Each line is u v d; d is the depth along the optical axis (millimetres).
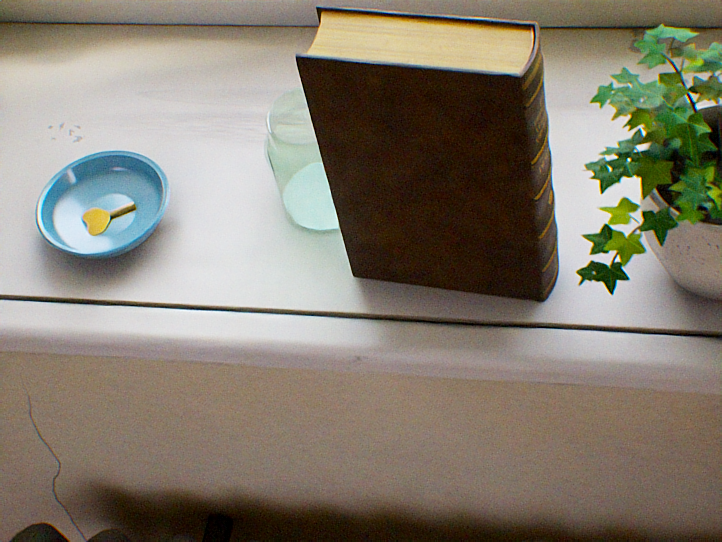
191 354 1083
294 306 1078
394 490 1271
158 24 1275
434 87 899
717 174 943
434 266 1047
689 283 1003
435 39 905
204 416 1225
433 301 1062
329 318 1069
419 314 1057
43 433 1297
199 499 1348
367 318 1071
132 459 1308
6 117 1237
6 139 1222
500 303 1052
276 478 1290
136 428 1261
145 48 1259
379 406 1165
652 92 904
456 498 1263
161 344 1083
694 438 1124
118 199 1154
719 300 1025
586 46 1181
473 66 887
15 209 1176
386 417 1177
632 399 1096
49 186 1151
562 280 1055
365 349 1048
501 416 1146
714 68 951
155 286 1109
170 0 1247
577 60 1174
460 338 1040
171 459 1295
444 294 1064
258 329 1072
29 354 1193
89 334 1095
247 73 1223
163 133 1199
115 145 1199
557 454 1177
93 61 1260
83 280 1123
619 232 933
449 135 931
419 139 941
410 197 991
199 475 1310
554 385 1099
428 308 1059
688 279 994
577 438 1152
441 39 904
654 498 1206
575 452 1170
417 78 897
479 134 922
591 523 1257
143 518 1399
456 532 1313
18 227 1164
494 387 1115
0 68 1272
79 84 1246
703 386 1003
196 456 1283
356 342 1052
